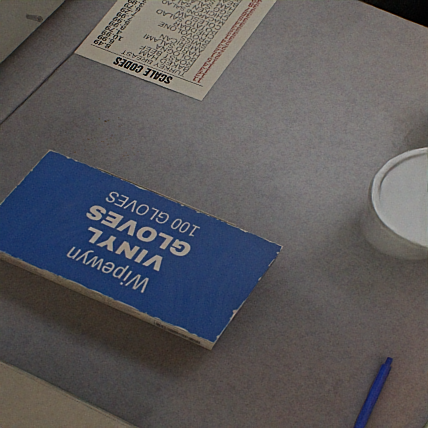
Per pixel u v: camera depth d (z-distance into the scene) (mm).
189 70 849
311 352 737
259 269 694
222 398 718
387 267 774
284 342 740
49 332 733
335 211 794
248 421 711
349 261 774
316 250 777
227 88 844
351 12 889
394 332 749
